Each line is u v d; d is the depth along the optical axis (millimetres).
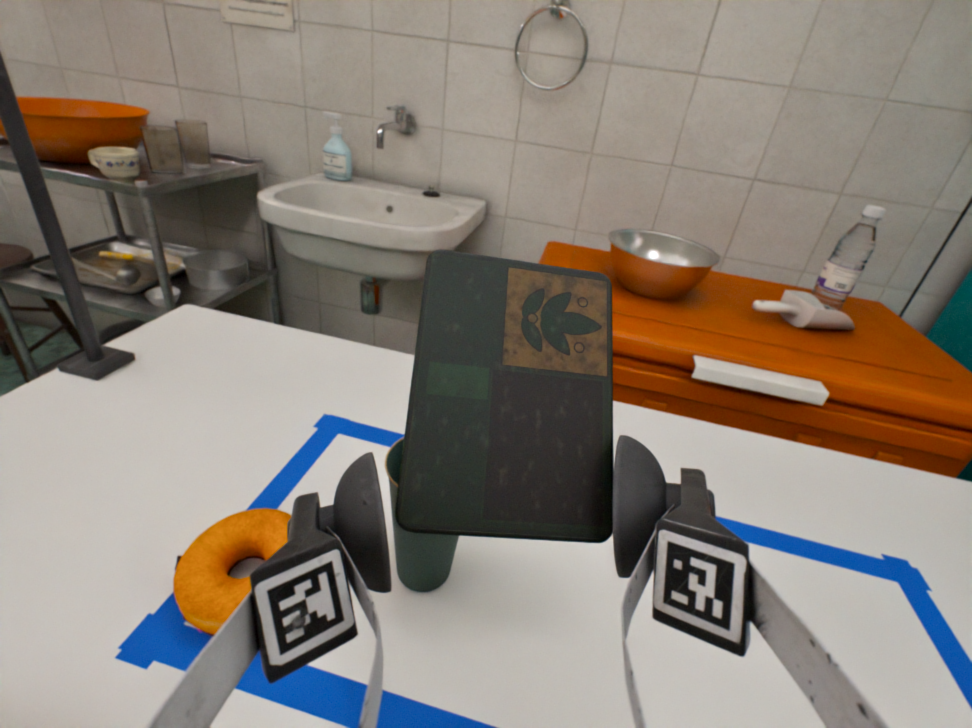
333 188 1256
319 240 1049
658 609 106
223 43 1264
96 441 530
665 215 1224
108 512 455
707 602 99
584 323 154
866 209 893
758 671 402
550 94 1152
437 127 1245
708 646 415
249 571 422
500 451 137
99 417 562
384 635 389
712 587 99
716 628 98
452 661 379
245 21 1223
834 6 966
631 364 812
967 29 939
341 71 1232
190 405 600
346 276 1520
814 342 836
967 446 743
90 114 1322
